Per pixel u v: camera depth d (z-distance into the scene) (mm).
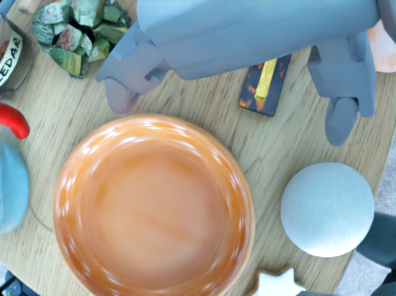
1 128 239
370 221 159
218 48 82
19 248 224
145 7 85
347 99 115
